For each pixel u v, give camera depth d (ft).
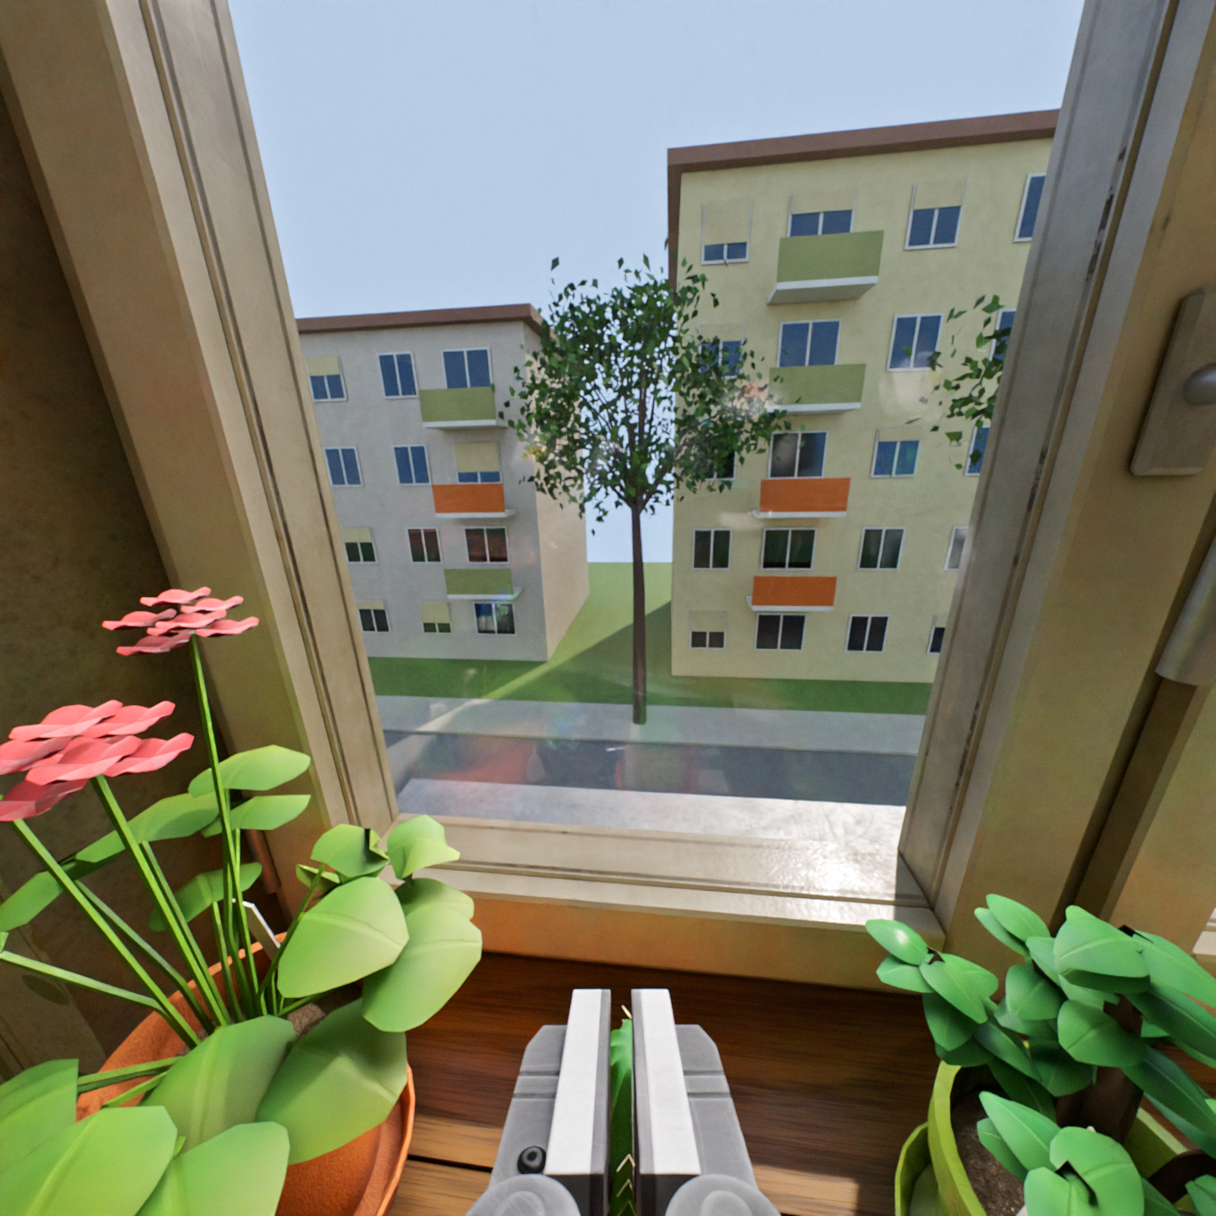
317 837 1.108
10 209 0.771
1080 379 0.694
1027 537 0.792
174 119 0.735
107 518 0.910
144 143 0.692
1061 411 0.728
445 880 1.150
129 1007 0.960
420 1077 1.025
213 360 0.801
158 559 1.002
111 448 0.915
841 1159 0.891
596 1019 0.247
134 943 0.717
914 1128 0.929
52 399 0.827
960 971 0.666
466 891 1.121
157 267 0.738
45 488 0.819
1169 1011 0.479
